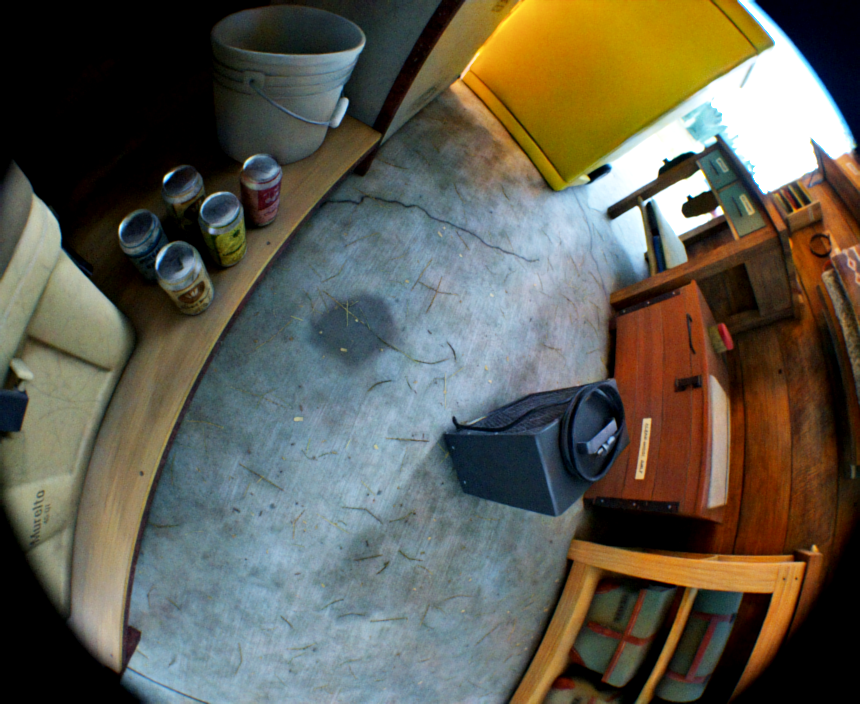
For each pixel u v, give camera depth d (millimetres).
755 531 538
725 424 708
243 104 314
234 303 399
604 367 1091
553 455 453
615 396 541
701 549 702
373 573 536
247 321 550
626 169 2190
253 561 431
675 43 478
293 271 621
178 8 199
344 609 479
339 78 356
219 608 355
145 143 337
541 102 1019
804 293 653
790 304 673
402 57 487
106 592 159
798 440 532
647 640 437
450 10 321
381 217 764
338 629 455
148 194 340
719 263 774
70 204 241
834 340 394
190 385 347
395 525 591
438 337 758
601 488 830
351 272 688
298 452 541
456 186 933
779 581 207
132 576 219
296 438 546
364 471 594
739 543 572
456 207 905
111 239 296
